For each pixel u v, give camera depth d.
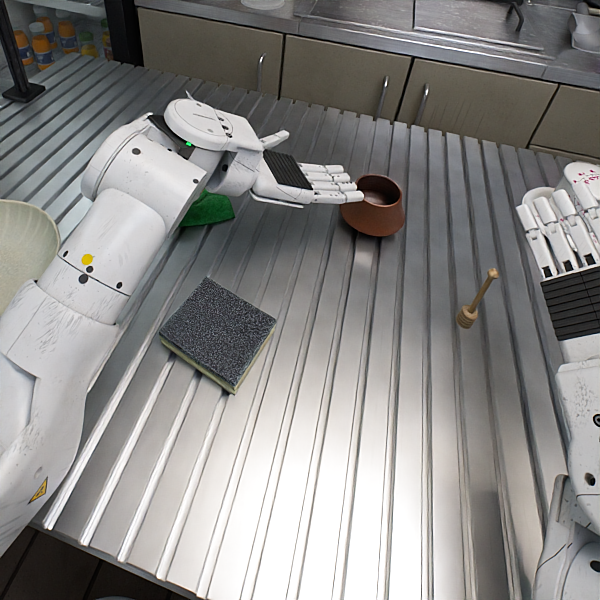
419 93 1.032
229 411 0.471
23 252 0.598
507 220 0.733
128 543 0.390
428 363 0.536
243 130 0.506
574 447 0.300
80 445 0.436
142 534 0.387
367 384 0.504
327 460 0.441
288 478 0.427
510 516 0.416
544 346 0.564
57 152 0.788
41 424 0.314
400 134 0.912
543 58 0.940
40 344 0.331
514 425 0.480
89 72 1.024
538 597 0.280
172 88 0.993
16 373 0.328
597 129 0.966
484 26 1.026
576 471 0.292
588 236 0.427
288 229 0.682
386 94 1.056
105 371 0.494
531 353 0.548
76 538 0.381
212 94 1.007
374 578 0.375
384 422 0.473
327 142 0.871
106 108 0.927
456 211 0.741
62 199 0.698
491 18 1.073
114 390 0.479
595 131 0.969
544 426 0.481
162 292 0.579
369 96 1.072
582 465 0.291
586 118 0.959
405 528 0.403
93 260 0.363
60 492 0.406
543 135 1.007
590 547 0.291
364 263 0.641
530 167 0.853
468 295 0.610
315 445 0.461
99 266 0.363
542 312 0.596
